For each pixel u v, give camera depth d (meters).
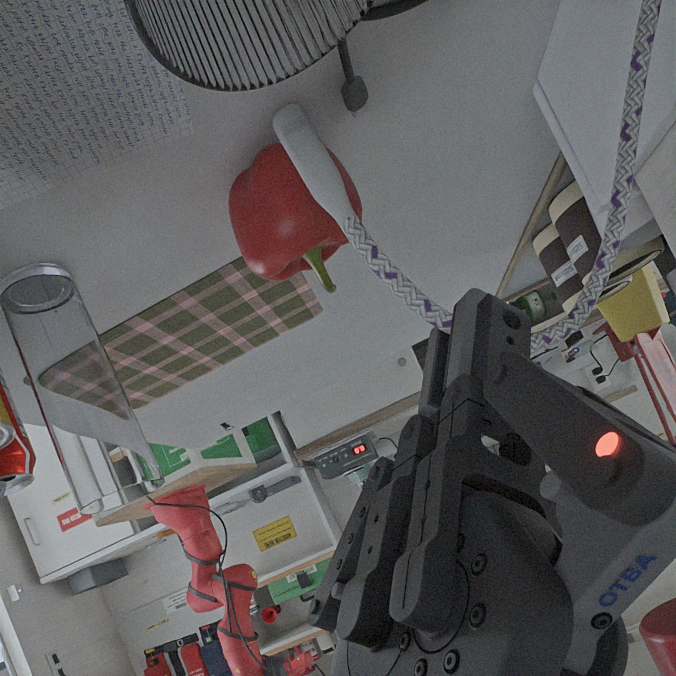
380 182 0.441
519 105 0.420
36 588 2.378
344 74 0.305
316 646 2.561
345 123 0.356
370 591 0.133
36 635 2.263
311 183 0.164
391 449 2.541
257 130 0.329
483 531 0.111
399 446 0.165
